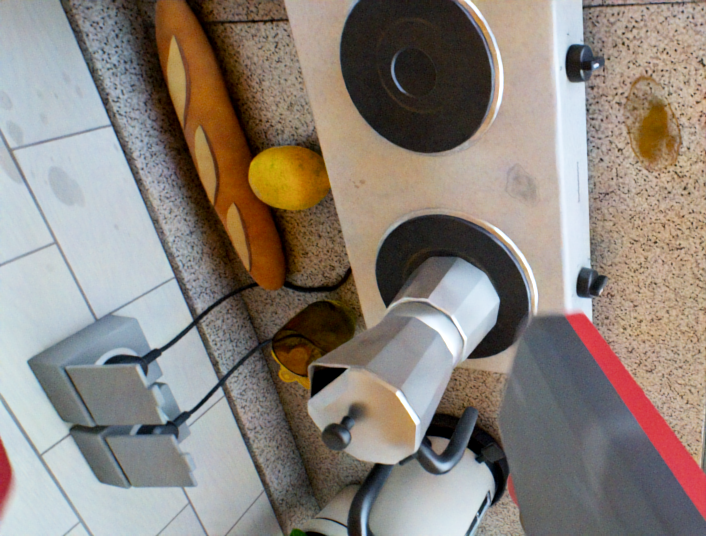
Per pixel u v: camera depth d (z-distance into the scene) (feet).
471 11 1.422
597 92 1.691
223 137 1.985
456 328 1.573
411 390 1.296
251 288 2.465
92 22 1.817
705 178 1.726
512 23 1.421
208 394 2.158
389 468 2.093
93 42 1.823
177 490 2.262
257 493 2.699
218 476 2.462
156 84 2.044
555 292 1.760
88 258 1.878
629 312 2.018
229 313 2.430
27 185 1.693
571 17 1.490
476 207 1.693
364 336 1.406
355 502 1.948
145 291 2.083
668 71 1.613
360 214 1.817
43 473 1.777
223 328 2.402
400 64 1.520
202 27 1.890
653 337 2.040
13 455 1.693
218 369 2.411
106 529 1.985
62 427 1.825
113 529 2.010
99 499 1.955
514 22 1.419
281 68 1.930
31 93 1.691
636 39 1.596
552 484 0.182
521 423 0.211
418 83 1.531
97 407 1.748
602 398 0.176
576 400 0.176
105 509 1.978
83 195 1.852
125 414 1.758
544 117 1.511
